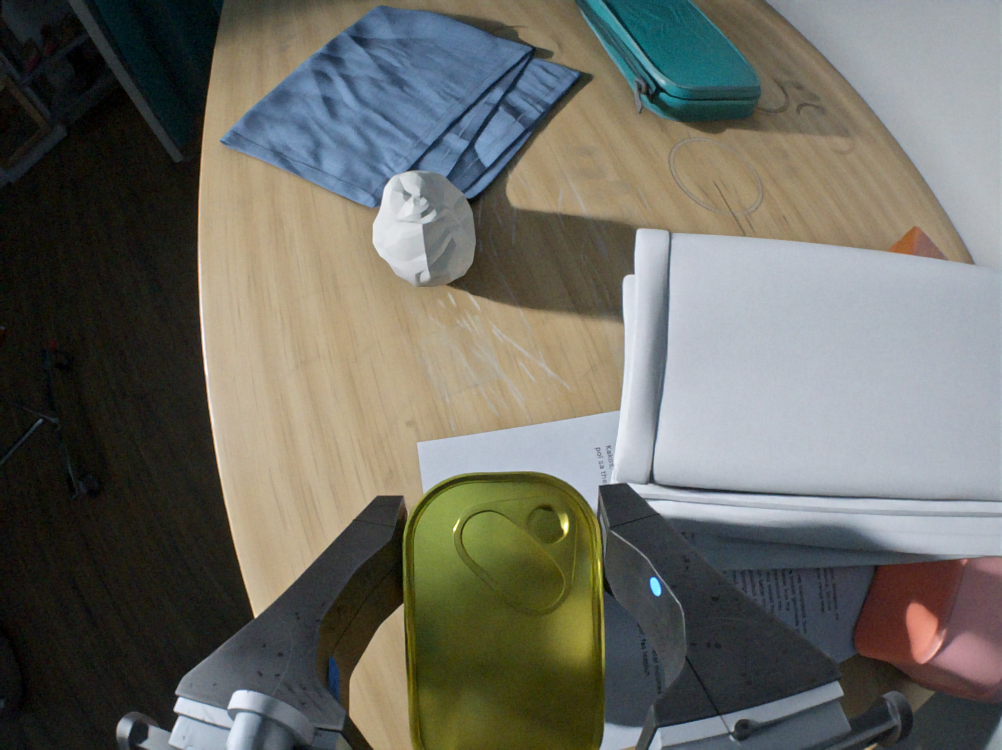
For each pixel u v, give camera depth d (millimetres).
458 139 280
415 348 240
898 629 155
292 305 247
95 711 794
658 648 107
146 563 956
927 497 129
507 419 229
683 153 286
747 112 297
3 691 653
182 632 908
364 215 265
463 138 280
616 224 265
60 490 997
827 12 316
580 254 258
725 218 270
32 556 922
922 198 293
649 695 187
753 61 332
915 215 285
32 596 881
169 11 793
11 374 1103
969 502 126
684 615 92
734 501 170
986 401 123
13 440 1032
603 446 225
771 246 158
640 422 164
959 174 261
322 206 268
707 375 163
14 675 741
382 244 221
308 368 236
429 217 206
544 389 234
